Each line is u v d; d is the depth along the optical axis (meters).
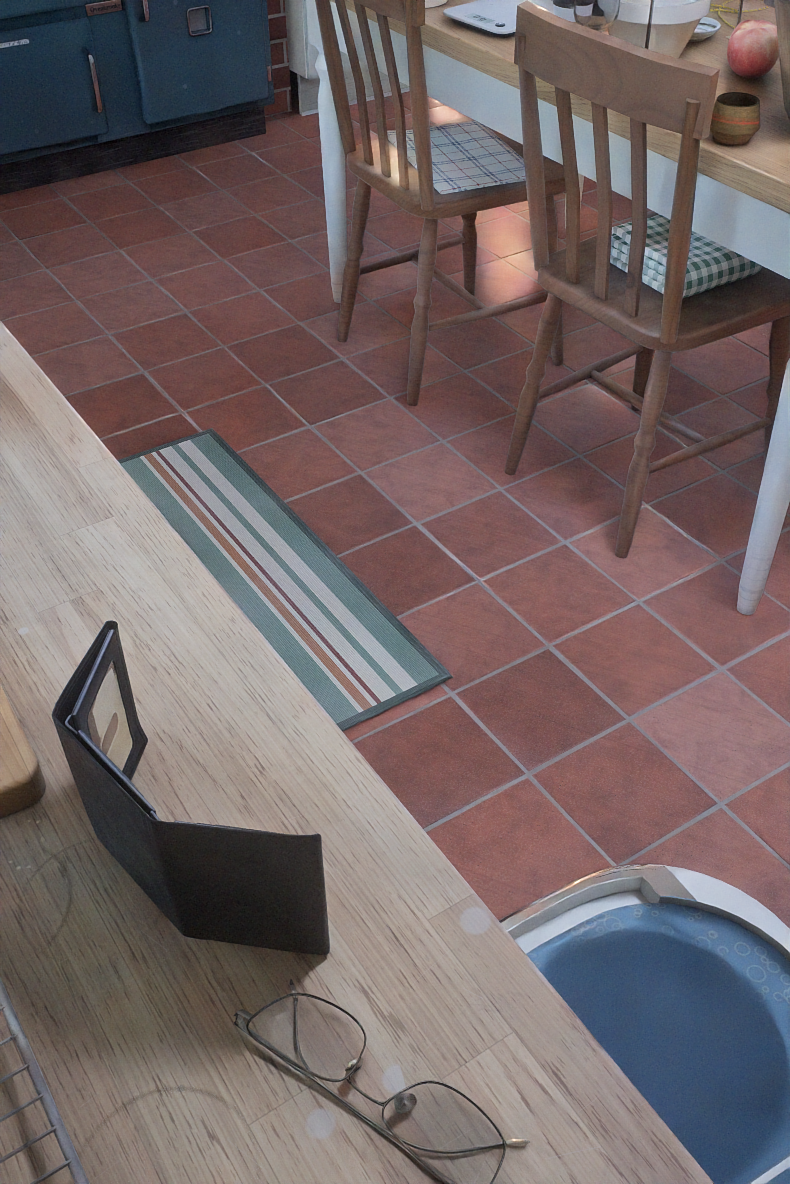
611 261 2.126
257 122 3.795
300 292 3.018
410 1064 0.526
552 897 1.096
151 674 0.710
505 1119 0.508
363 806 0.634
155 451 2.475
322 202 3.437
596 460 2.451
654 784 1.804
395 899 0.590
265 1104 0.513
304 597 2.125
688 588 2.146
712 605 2.111
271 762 0.658
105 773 0.528
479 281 3.056
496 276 3.077
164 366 2.745
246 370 2.730
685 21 1.911
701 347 2.796
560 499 2.351
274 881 0.527
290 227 3.309
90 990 0.554
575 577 2.171
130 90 3.474
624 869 1.119
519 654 2.019
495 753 1.852
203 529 2.276
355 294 2.747
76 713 0.565
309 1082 0.520
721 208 1.794
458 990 0.553
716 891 1.100
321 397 2.641
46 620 0.747
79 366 2.747
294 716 0.683
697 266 1.997
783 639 2.045
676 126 1.682
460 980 0.557
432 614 2.097
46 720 0.683
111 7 3.316
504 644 2.038
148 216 3.365
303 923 0.547
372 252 3.189
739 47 1.889
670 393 2.645
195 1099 0.515
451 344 2.815
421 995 0.551
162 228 3.305
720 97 1.724
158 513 0.830
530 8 1.843
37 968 0.563
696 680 1.972
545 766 1.834
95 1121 0.509
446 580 2.166
